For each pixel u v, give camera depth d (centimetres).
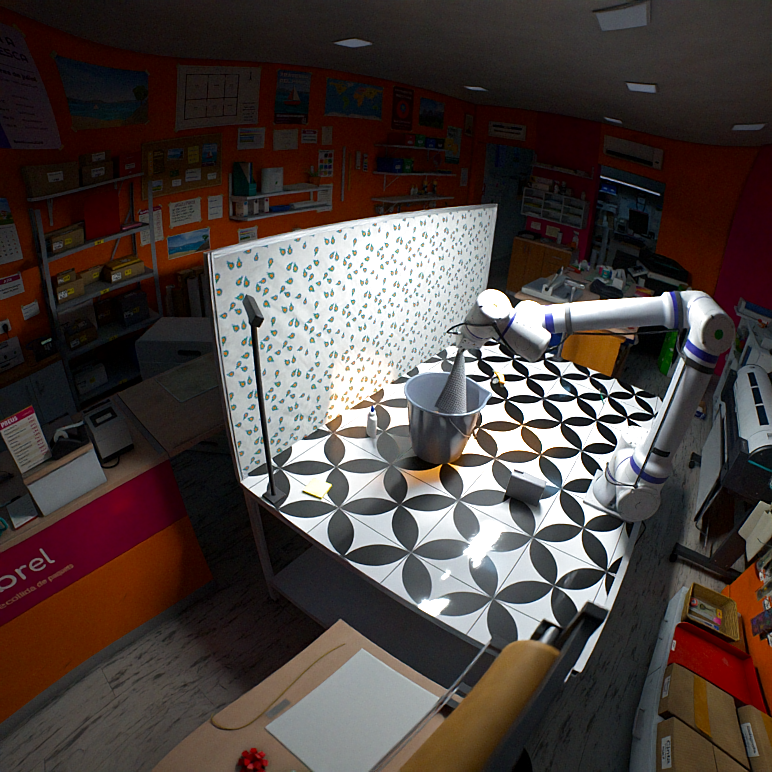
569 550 130.1
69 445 113.9
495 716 38.2
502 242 802.2
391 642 161.4
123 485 136.6
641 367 448.7
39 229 185.2
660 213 650.0
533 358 115.9
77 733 120.1
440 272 216.8
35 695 121.5
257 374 120.2
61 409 231.9
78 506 120.7
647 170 440.8
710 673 133.2
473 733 36.4
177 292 304.5
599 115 399.5
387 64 320.4
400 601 119.2
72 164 195.6
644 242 699.6
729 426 210.2
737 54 166.2
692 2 131.2
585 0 134.7
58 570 116.9
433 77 372.7
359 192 460.3
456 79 369.1
